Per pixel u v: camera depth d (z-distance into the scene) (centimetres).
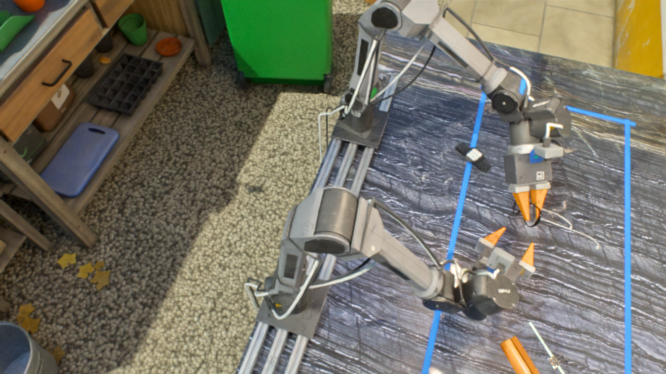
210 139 241.3
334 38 279.2
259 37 221.6
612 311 105.5
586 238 114.6
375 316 104.9
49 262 207.1
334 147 126.5
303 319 101.9
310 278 72.6
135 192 225.2
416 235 77.0
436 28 89.9
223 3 207.1
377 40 98.0
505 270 83.2
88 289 200.8
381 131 128.0
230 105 252.8
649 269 110.5
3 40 148.7
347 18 288.1
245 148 238.4
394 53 146.9
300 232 68.5
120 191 225.5
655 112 134.7
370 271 110.3
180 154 236.5
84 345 188.9
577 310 105.6
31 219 217.9
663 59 205.2
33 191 169.6
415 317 104.8
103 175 208.3
